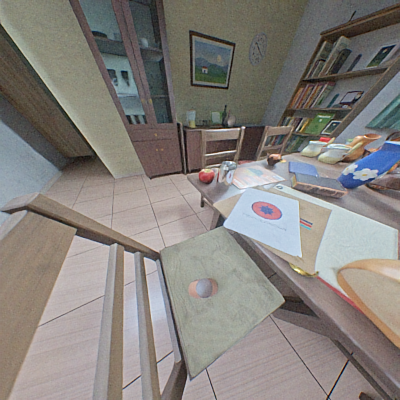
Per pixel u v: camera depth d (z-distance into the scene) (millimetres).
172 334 353
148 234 1054
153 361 226
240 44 1369
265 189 461
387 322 159
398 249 269
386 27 1052
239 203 390
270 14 1298
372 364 150
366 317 179
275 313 613
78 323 613
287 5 1305
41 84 1615
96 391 139
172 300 388
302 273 219
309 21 1399
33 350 543
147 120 1252
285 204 388
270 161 655
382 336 164
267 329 607
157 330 598
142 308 272
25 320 109
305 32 1455
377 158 390
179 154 1716
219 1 1089
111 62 1070
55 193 1531
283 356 540
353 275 187
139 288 303
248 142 2038
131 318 631
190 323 344
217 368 513
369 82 1215
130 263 854
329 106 1425
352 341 162
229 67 1468
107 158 1623
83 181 1792
